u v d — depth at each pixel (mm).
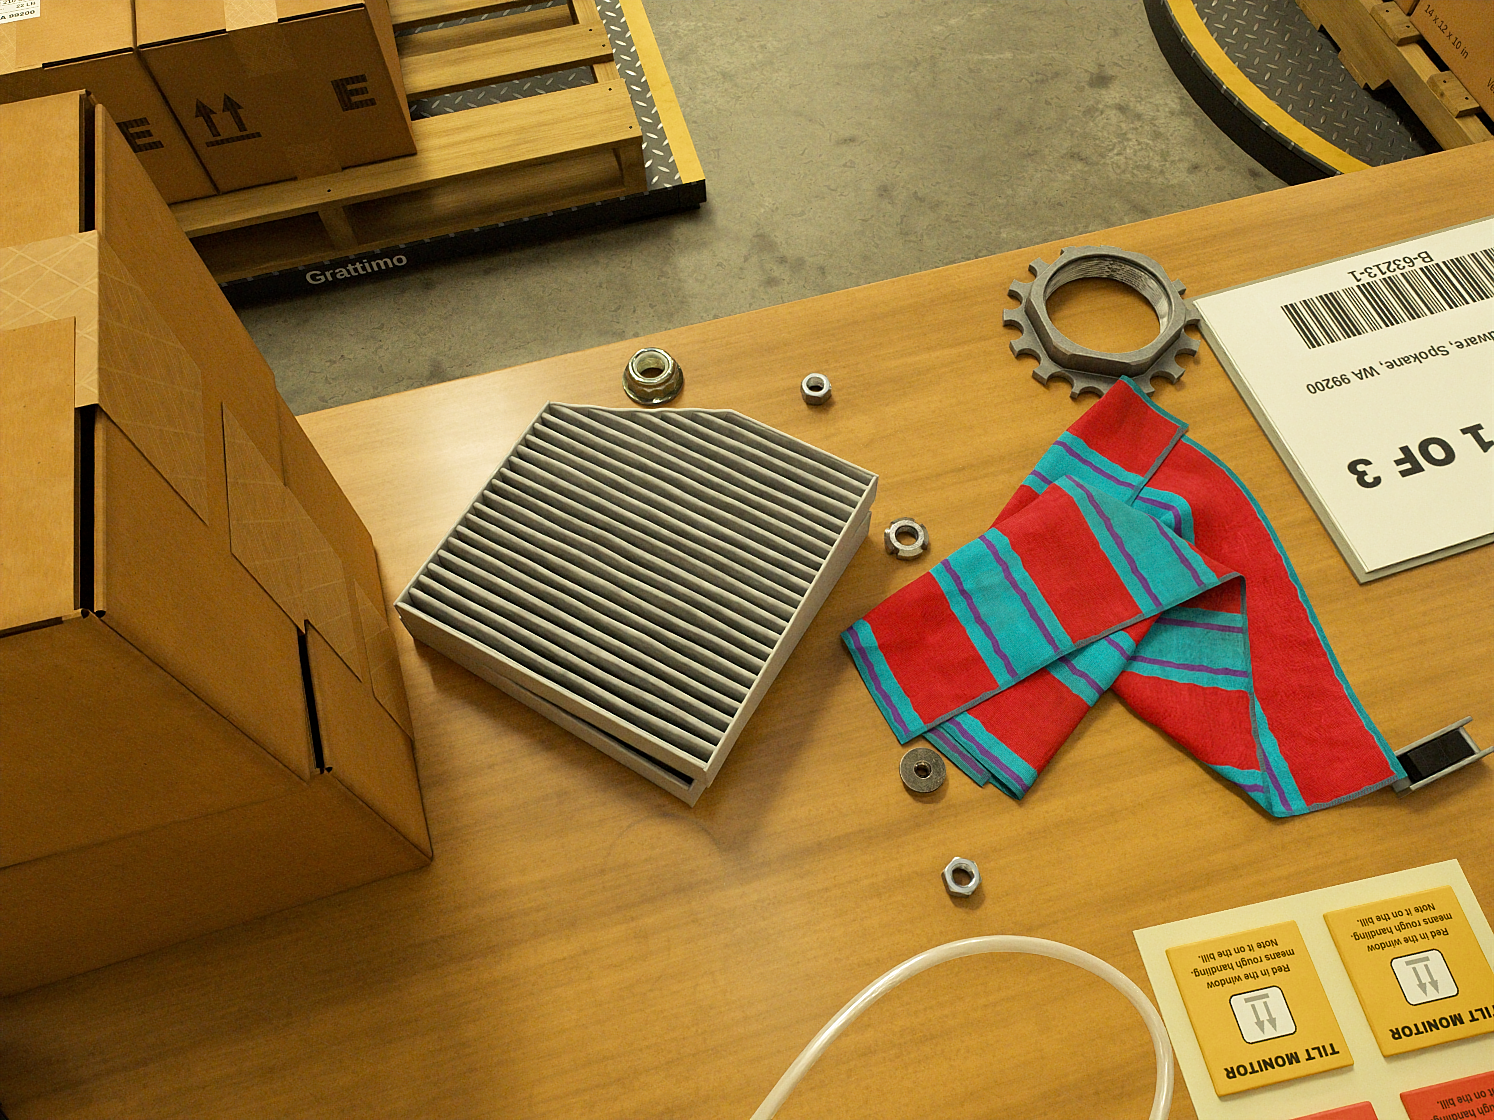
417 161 1818
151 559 347
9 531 315
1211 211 812
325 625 515
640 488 649
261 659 425
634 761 609
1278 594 673
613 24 2141
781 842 611
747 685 605
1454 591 673
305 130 1728
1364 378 737
